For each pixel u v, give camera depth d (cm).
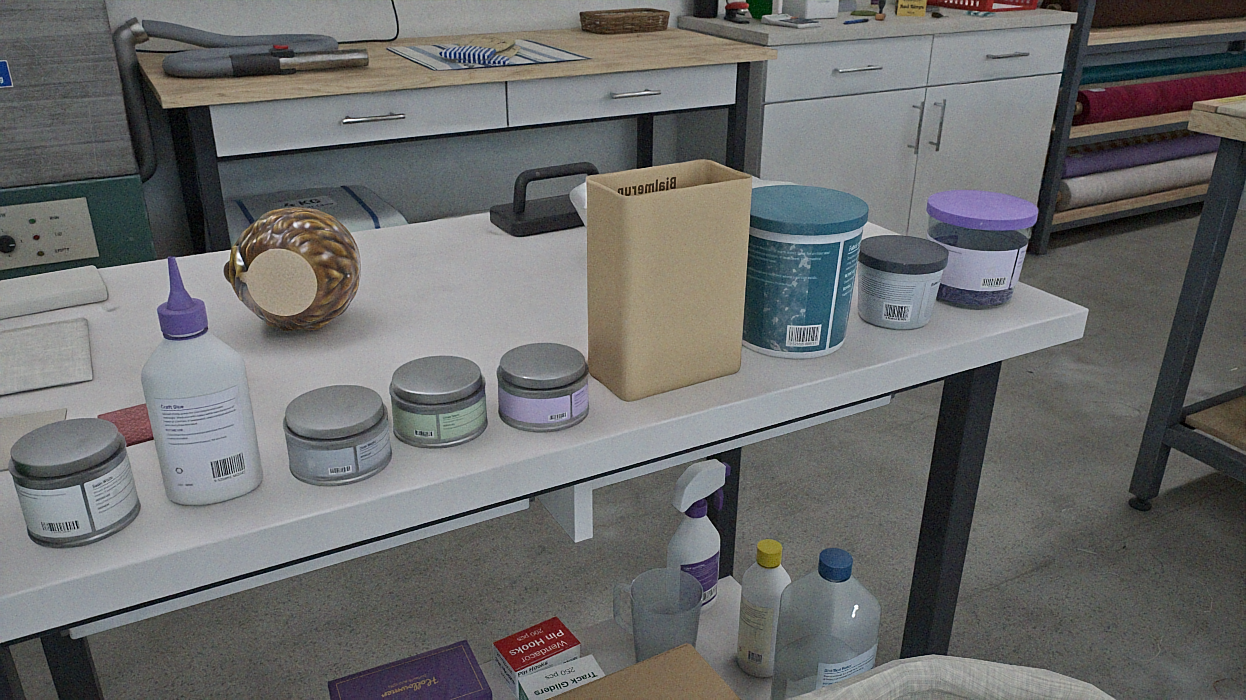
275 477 68.7
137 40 234.0
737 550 206.9
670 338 79.0
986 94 329.7
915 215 334.8
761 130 291.5
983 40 319.9
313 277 85.8
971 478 107.9
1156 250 386.2
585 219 104.2
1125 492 228.4
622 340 77.2
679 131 331.4
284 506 65.4
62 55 192.6
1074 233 405.1
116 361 85.4
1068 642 182.1
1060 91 378.6
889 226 330.8
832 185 311.8
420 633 183.0
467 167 301.4
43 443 61.2
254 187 273.3
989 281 95.8
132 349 87.6
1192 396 272.8
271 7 258.4
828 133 303.2
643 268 75.0
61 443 61.2
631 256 74.0
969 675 82.3
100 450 60.6
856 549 207.6
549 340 90.1
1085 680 173.3
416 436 72.1
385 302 98.2
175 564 61.3
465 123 233.4
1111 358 295.0
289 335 90.7
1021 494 227.3
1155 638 183.3
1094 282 353.4
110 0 240.6
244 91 202.5
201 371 61.7
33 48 189.9
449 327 92.6
